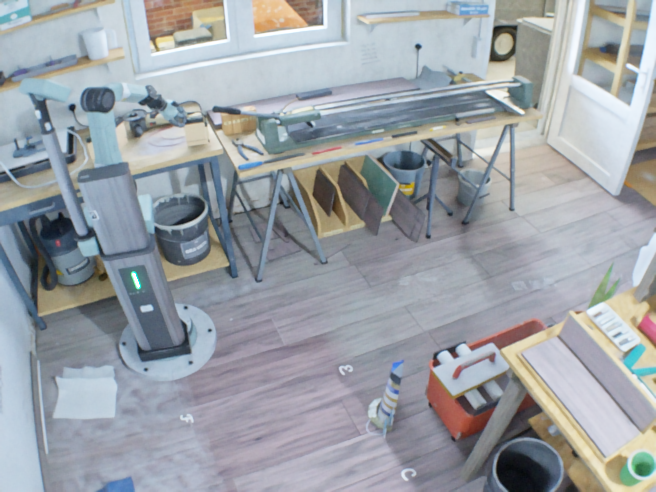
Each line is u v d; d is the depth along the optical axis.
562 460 1.724
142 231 1.822
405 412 2.152
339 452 2.010
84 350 2.419
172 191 2.992
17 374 2.003
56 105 2.360
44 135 1.512
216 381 2.293
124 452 1.988
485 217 3.217
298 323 2.564
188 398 2.218
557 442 1.790
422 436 2.055
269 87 2.794
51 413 2.117
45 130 1.504
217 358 2.396
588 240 3.028
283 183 3.275
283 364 2.368
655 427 1.124
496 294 2.689
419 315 2.590
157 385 2.270
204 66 2.552
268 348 2.443
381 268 2.866
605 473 1.045
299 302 2.676
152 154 2.227
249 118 2.523
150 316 2.090
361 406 2.184
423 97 2.544
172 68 2.539
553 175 3.618
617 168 3.280
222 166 3.018
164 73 2.490
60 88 1.434
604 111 3.261
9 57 2.077
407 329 2.520
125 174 1.647
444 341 2.454
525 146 3.936
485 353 1.819
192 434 2.074
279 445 2.039
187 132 2.221
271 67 2.716
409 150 3.496
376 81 2.973
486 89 2.659
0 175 2.079
